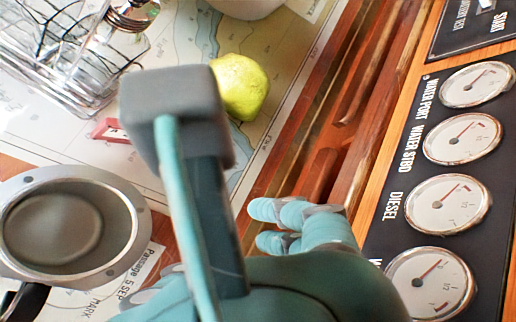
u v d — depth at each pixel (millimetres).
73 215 356
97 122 401
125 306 166
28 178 294
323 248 124
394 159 306
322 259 106
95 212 365
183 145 78
